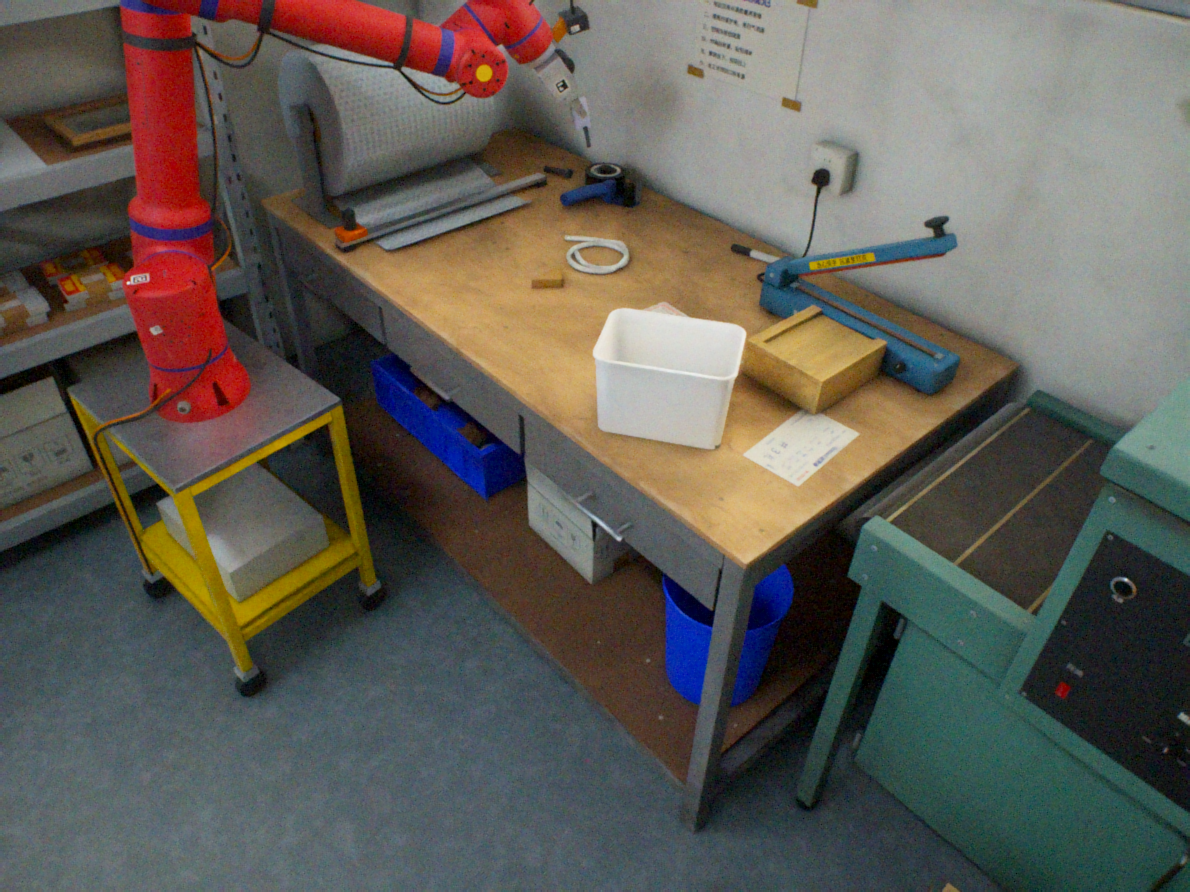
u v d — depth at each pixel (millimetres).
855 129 1798
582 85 2367
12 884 1711
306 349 2485
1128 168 1438
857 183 1847
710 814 1856
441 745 1972
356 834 1810
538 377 1651
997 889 1737
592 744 1980
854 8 1690
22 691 2055
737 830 1829
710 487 1425
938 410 1591
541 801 1873
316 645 2176
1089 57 1414
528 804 1868
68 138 1996
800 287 1791
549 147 2514
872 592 1411
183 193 1748
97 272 2249
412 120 2034
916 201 1760
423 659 2150
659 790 1896
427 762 1939
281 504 2097
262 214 2804
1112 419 1632
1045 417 1613
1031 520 1405
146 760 1927
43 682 2075
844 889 1737
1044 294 1636
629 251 2038
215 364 1773
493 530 2295
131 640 2176
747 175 2064
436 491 2405
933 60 1614
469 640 2196
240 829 1812
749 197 2086
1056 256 1590
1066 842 1368
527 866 1766
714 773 1711
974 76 1569
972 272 1730
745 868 1768
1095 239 1525
